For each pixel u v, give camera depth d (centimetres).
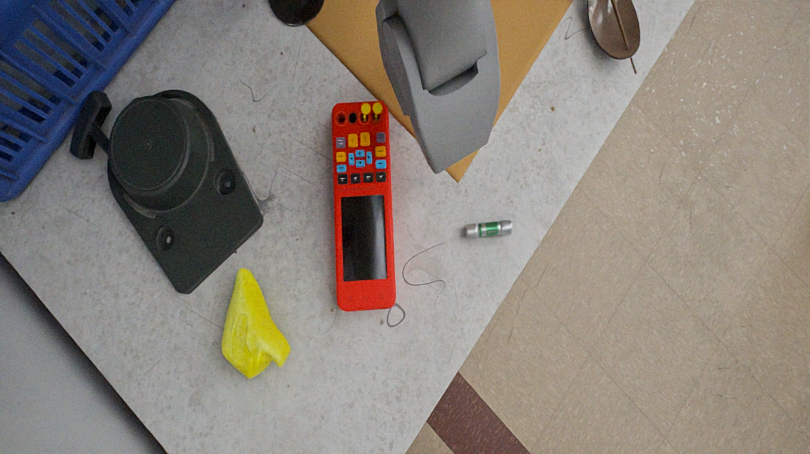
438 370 50.4
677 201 148.2
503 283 51.8
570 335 142.1
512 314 141.9
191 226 49.5
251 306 47.4
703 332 144.2
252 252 50.8
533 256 144.1
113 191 49.5
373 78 53.5
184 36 53.0
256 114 52.4
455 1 30.6
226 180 51.1
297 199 51.6
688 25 154.8
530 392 139.7
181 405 48.8
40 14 40.6
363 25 54.0
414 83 36.0
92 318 49.3
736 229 148.2
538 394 139.8
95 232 50.2
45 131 48.4
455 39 33.7
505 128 53.7
